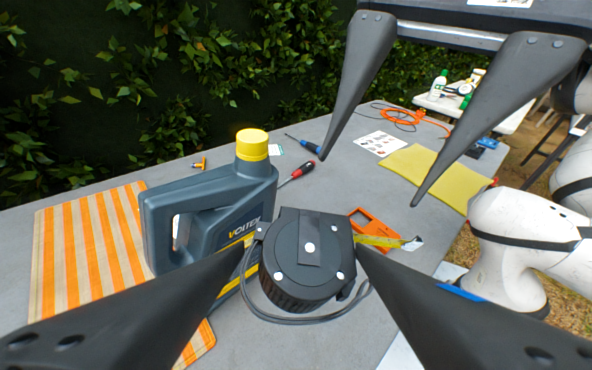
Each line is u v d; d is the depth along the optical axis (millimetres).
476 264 470
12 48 579
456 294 79
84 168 705
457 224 623
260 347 357
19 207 524
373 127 1104
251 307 139
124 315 64
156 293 77
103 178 872
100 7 645
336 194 674
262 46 1044
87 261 435
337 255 155
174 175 669
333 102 1558
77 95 705
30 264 424
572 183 386
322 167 781
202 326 369
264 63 1096
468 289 475
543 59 127
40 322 60
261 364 341
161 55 727
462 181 791
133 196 581
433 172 142
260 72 1024
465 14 149
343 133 1016
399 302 92
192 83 918
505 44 139
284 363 344
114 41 643
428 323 72
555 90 454
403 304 88
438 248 550
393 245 198
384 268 111
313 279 141
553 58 125
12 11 552
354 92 174
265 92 1187
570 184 389
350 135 1007
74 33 637
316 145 838
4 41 565
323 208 621
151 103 854
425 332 73
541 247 346
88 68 691
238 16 908
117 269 429
